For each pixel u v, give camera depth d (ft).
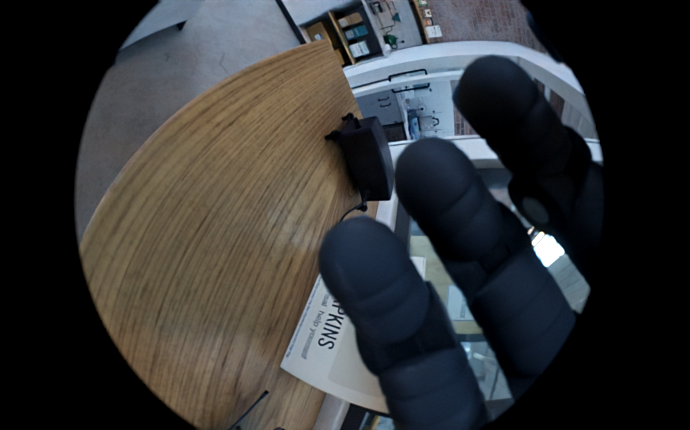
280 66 0.414
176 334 0.167
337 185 0.689
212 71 2.656
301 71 0.496
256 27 3.378
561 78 0.969
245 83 0.324
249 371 0.274
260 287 0.359
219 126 0.283
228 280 0.291
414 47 5.194
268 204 0.400
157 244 0.179
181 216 0.223
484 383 7.710
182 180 0.225
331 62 0.671
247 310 0.317
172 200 0.209
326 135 0.611
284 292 0.423
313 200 0.554
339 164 0.708
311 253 0.534
